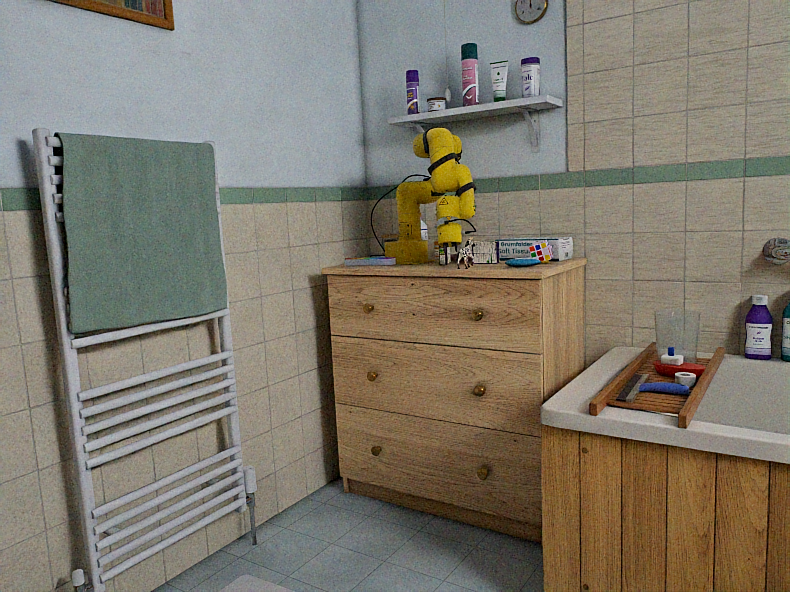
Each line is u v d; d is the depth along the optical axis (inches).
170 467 70.52
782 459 47.34
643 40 74.31
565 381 77.44
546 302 70.81
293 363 86.88
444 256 80.71
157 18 66.97
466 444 77.15
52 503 59.51
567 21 78.85
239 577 69.23
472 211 76.06
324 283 91.83
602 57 77.14
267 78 81.33
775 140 68.42
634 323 79.53
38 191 57.43
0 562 55.82
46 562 59.24
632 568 55.54
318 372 91.41
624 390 59.62
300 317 87.74
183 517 67.60
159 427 69.13
